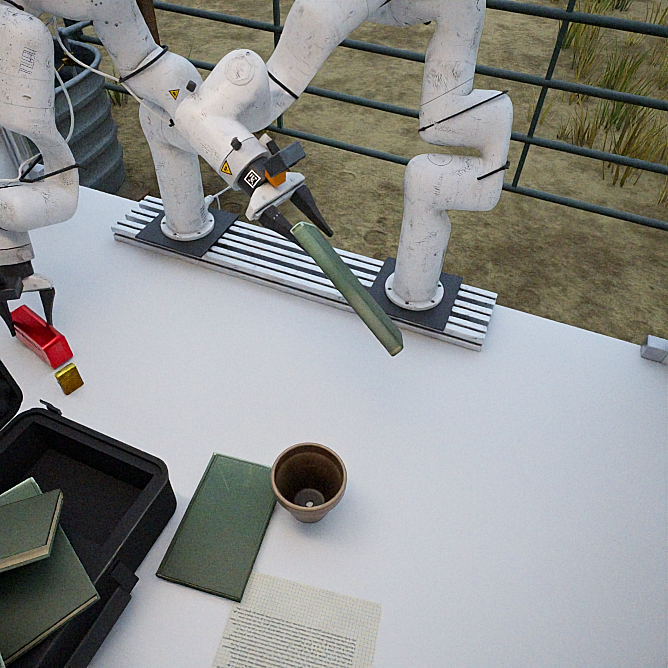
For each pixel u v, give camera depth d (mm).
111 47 950
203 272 1278
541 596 807
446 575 823
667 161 3370
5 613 653
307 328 1165
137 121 3562
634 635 775
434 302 1153
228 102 758
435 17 865
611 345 1164
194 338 1134
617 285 2605
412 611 786
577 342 1166
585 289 2577
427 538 861
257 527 842
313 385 1061
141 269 1277
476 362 1117
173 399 1026
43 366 1069
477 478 936
